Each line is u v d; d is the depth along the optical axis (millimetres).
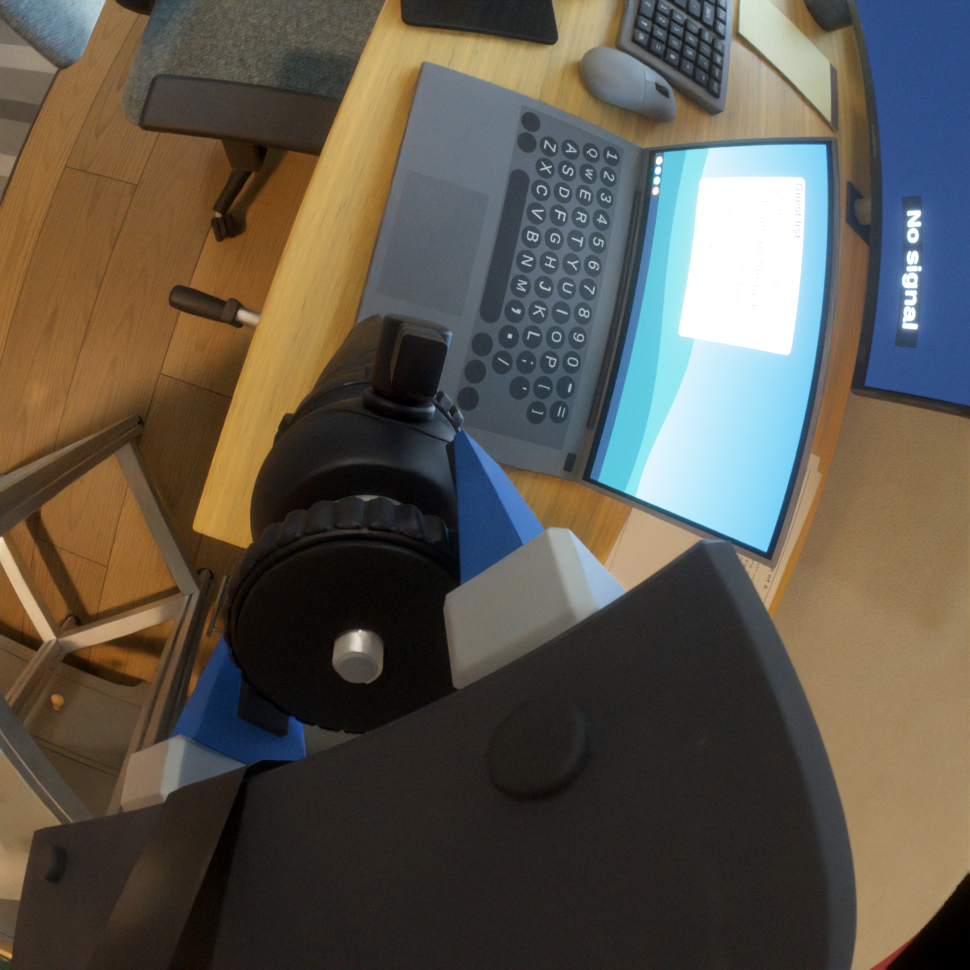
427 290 480
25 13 438
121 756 992
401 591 72
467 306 484
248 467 498
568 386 499
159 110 522
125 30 1101
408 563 70
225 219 1137
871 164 359
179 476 1237
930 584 351
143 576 1258
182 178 1162
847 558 514
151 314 1192
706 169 408
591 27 471
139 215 1165
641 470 443
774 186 342
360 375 130
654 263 459
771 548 318
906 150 298
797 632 557
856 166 512
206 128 530
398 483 95
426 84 458
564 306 490
